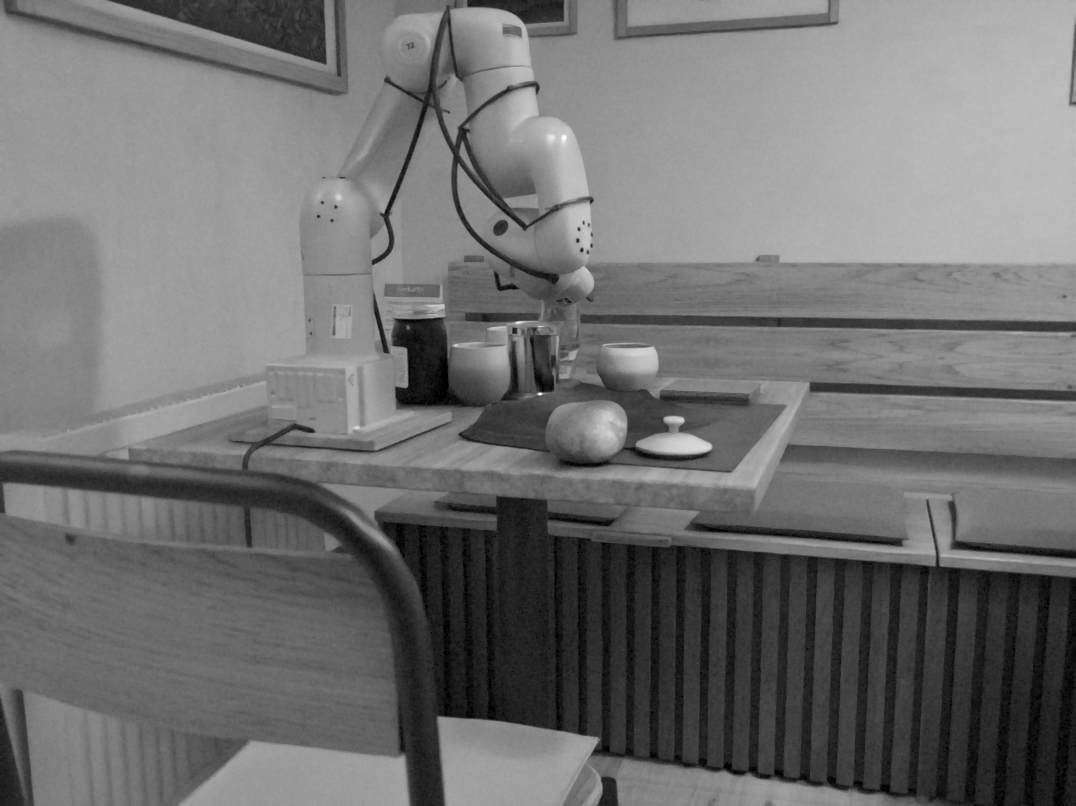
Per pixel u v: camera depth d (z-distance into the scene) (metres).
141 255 1.541
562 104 2.227
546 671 1.454
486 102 1.150
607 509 1.898
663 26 2.128
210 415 1.560
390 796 0.910
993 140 1.991
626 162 2.207
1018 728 1.733
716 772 1.915
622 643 1.920
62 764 1.314
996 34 1.961
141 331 1.548
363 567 0.593
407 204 2.370
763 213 2.140
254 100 1.803
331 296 1.190
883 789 1.852
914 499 2.052
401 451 1.141
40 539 0.683
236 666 0.637
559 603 1.958
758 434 1.206
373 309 1.233
